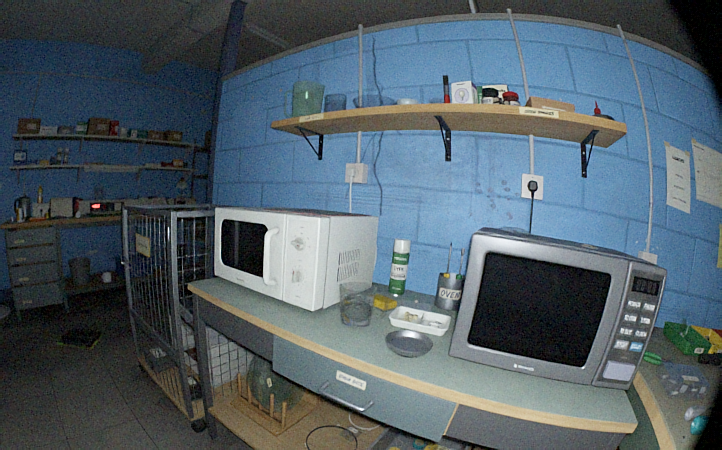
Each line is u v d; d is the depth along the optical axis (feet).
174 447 3.093
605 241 1.686
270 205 4.648
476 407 1.220
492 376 1.393
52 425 2.579
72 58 6.278
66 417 2.890
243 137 4.957
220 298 2.676
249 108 4.801
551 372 1.143
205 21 5.821
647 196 1.222
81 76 6.799
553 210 2.101
